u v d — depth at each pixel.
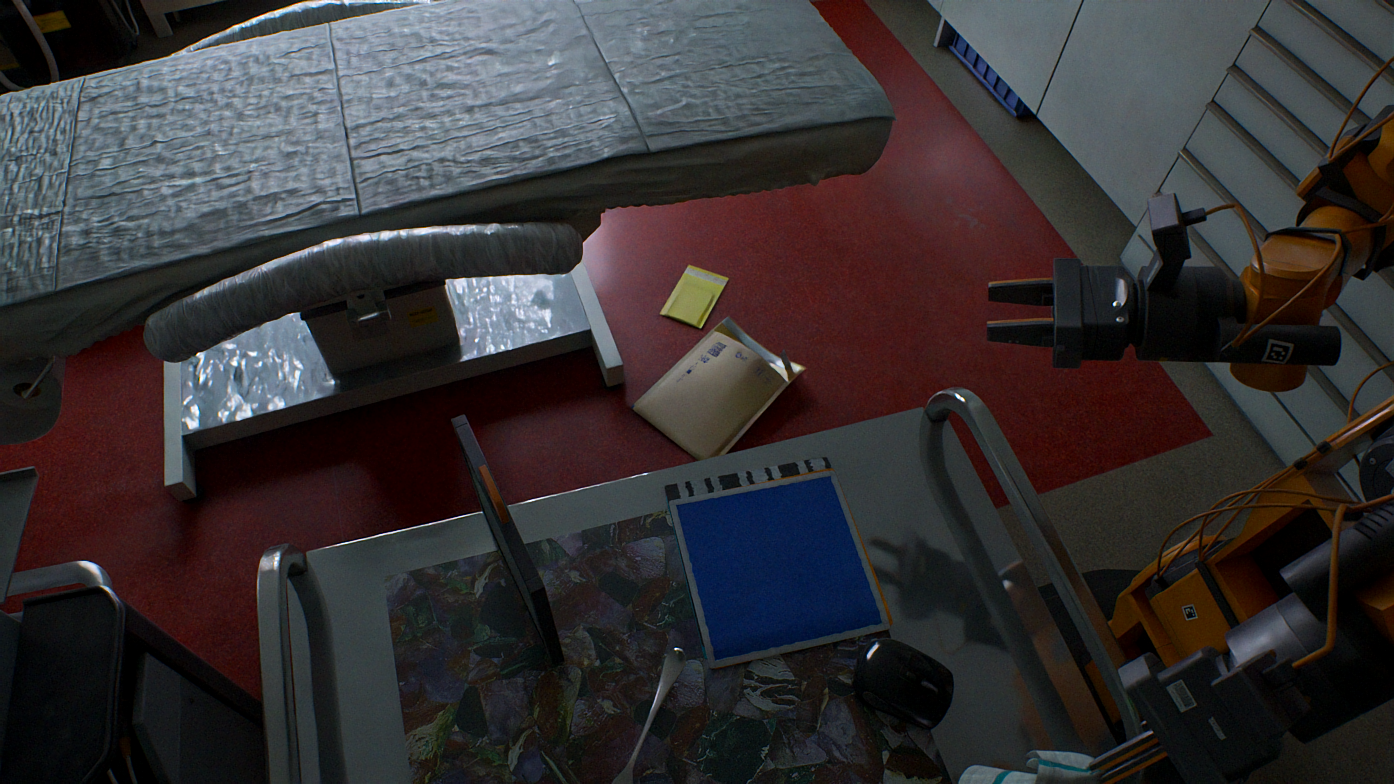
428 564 0.958
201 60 1.555
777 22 1.665
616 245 2.260
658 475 1.030
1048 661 0.905
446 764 0.834
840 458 1.048
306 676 0.881
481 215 1.380
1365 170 0.800
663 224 2.308
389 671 0.888
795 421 1.960
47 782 0.743
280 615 0.826
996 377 2.043
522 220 1.422
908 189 2.413
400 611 0.923
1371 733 1.560
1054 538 0.887
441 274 1.320
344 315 1.747
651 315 2.128
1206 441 1.949
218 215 1.310
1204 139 1.887
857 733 0.859
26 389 1.343
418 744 0.844
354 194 1.342
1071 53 2.218
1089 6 2.106
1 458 1.856
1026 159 2.509
